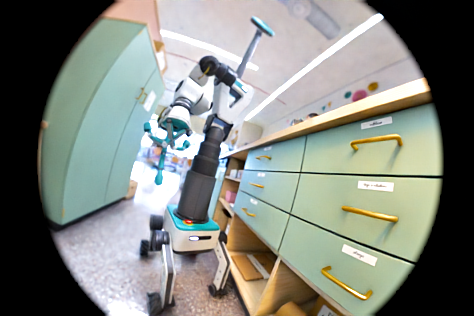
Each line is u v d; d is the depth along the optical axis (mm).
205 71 532
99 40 402
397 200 140
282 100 4148
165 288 319
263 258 810
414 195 114
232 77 587
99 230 565
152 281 440
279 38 2040
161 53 949
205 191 584
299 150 447
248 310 371
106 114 580
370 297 108
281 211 435
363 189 209
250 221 607
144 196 1582
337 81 2526
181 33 2270
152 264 553
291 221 375
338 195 262
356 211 182
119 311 219
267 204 529
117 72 522
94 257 371
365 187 205
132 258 520
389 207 150
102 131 592
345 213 230
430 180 94
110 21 409
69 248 306
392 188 153
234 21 1872
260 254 862
